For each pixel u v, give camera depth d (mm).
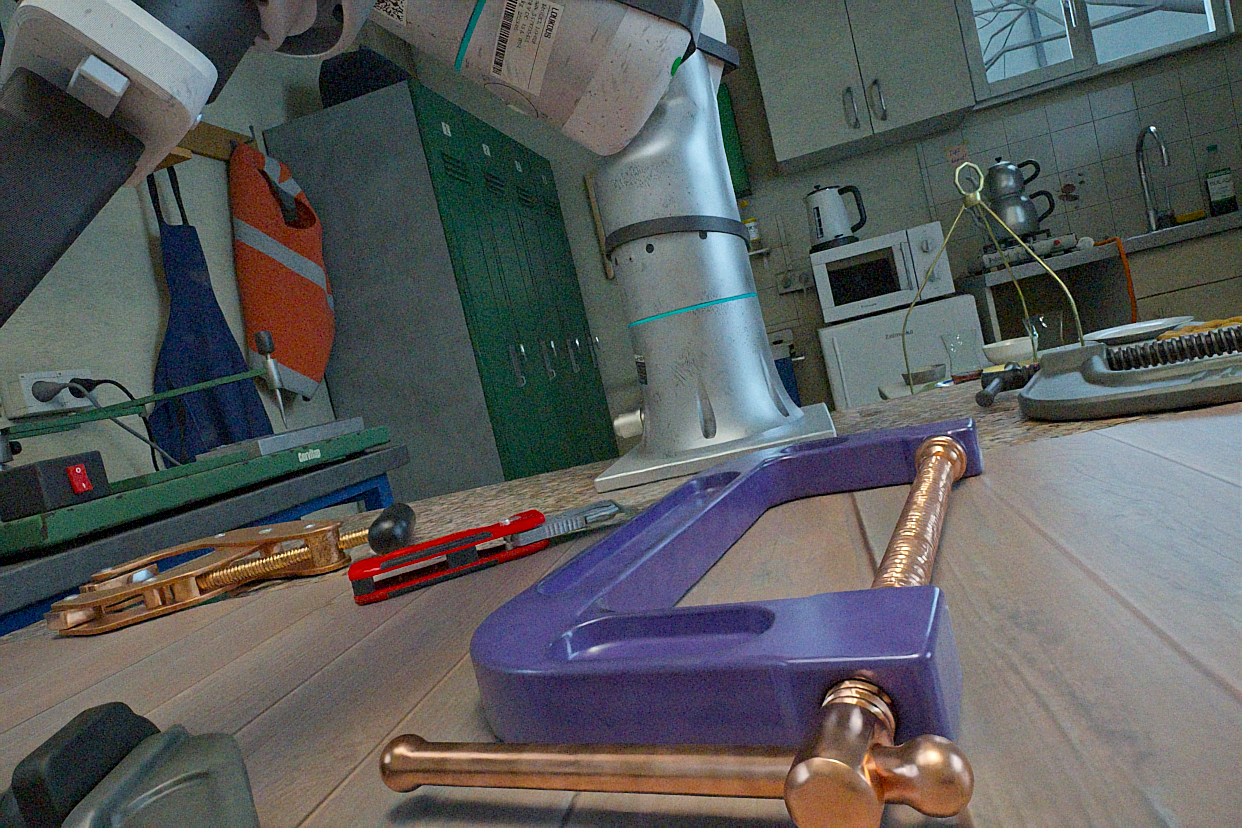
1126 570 248
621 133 391
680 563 327
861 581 295
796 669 178
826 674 175
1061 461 396
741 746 163
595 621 241
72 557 839
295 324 2056
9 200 193
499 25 357
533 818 189
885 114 2752
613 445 3346
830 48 2796
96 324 1631
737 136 3046
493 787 188
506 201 2707
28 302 1498
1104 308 2707
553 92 379
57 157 196
